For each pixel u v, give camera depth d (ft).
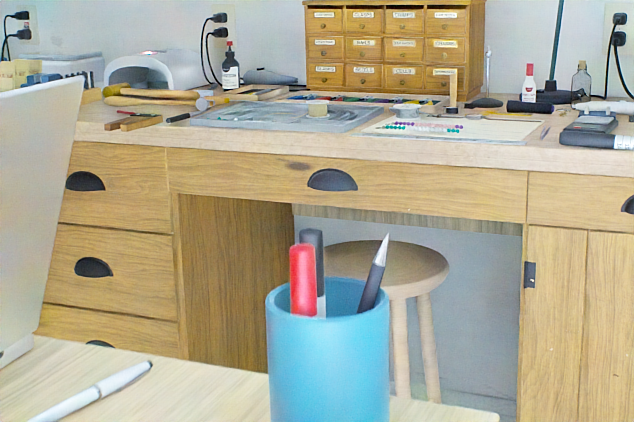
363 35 6.724
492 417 2.061
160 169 6.039
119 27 8.206
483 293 7.487
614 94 6.685
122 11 8.151
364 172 5.467
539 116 5.919
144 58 7.320
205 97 6.688
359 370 1.820
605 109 5.936
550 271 5.173
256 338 7.434
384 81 6.753
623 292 5.040
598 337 5.162
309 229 1.926
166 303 6.305
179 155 5.952
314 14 6.822
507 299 7.419
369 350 1.824
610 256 5.017
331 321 1.777
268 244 7.499
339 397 1.821
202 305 6.556
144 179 6.110
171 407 2.142
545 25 6.751
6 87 6.884
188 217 6.272
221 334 6.863
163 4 7.969
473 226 7.272
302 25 7.508
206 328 6.639
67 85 2.140
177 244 6.217
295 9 7.496
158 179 6.066
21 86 6.435
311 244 1.913
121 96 6.727
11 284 2.239
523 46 6.853
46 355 2.445
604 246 5.016
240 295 7.103
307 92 6.954
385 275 5.949
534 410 5.430
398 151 5.291
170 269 6.217
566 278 5.147
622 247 4.979
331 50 6.846
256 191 5.794
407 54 6.623
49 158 2.186
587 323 5.166
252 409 2.124
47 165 2.189
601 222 4.989
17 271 2.243
